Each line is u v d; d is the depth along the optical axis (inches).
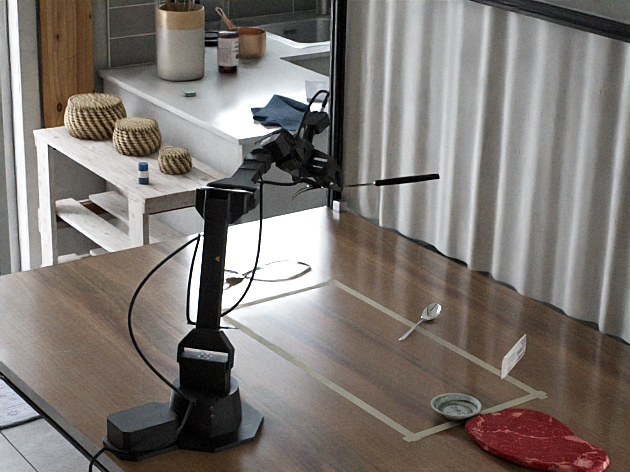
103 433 103.58
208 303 102.52
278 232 143.36
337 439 103.54
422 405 108.81
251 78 188.93
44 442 167.08
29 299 126.20
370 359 116.23
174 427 101.52
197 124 170.64
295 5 228.51
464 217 135.56
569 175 122.59
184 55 185.41
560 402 109.70
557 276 126.30
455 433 104.73
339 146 148.12
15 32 183.78
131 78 187.74
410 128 139.33
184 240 140.71
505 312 125.74
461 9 129.82
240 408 105.01
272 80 188.16
